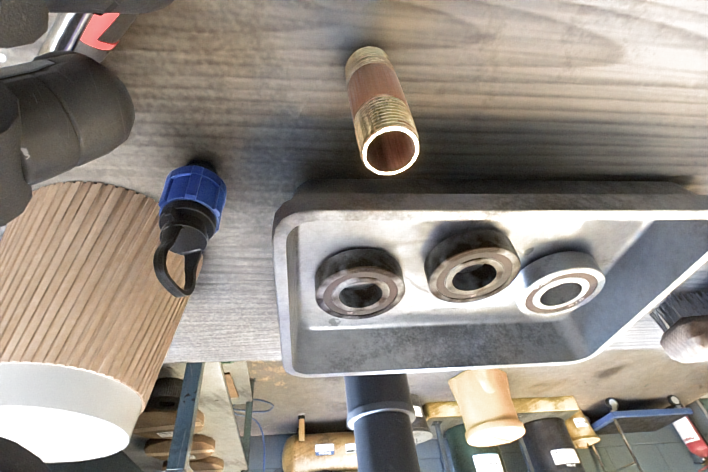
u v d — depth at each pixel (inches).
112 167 7.96
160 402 49.32
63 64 3.54
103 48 5.40
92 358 6.54
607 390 123.84
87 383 6.36
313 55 6.70
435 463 126.62
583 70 7.33
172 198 6.91
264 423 118.75
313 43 6.55
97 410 6.35
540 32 6.75
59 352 6.27
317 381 100.13
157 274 6.03
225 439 67.52
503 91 7.49
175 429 33.30
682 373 118.62
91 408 6.28
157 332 7.80
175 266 8.57
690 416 136.56
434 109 7.64
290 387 101.36
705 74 7.60
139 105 7.07
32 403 5.82
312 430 127.20
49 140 3.32
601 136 8.47
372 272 9.97
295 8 6.15
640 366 111.66
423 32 6.58
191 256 7.08
